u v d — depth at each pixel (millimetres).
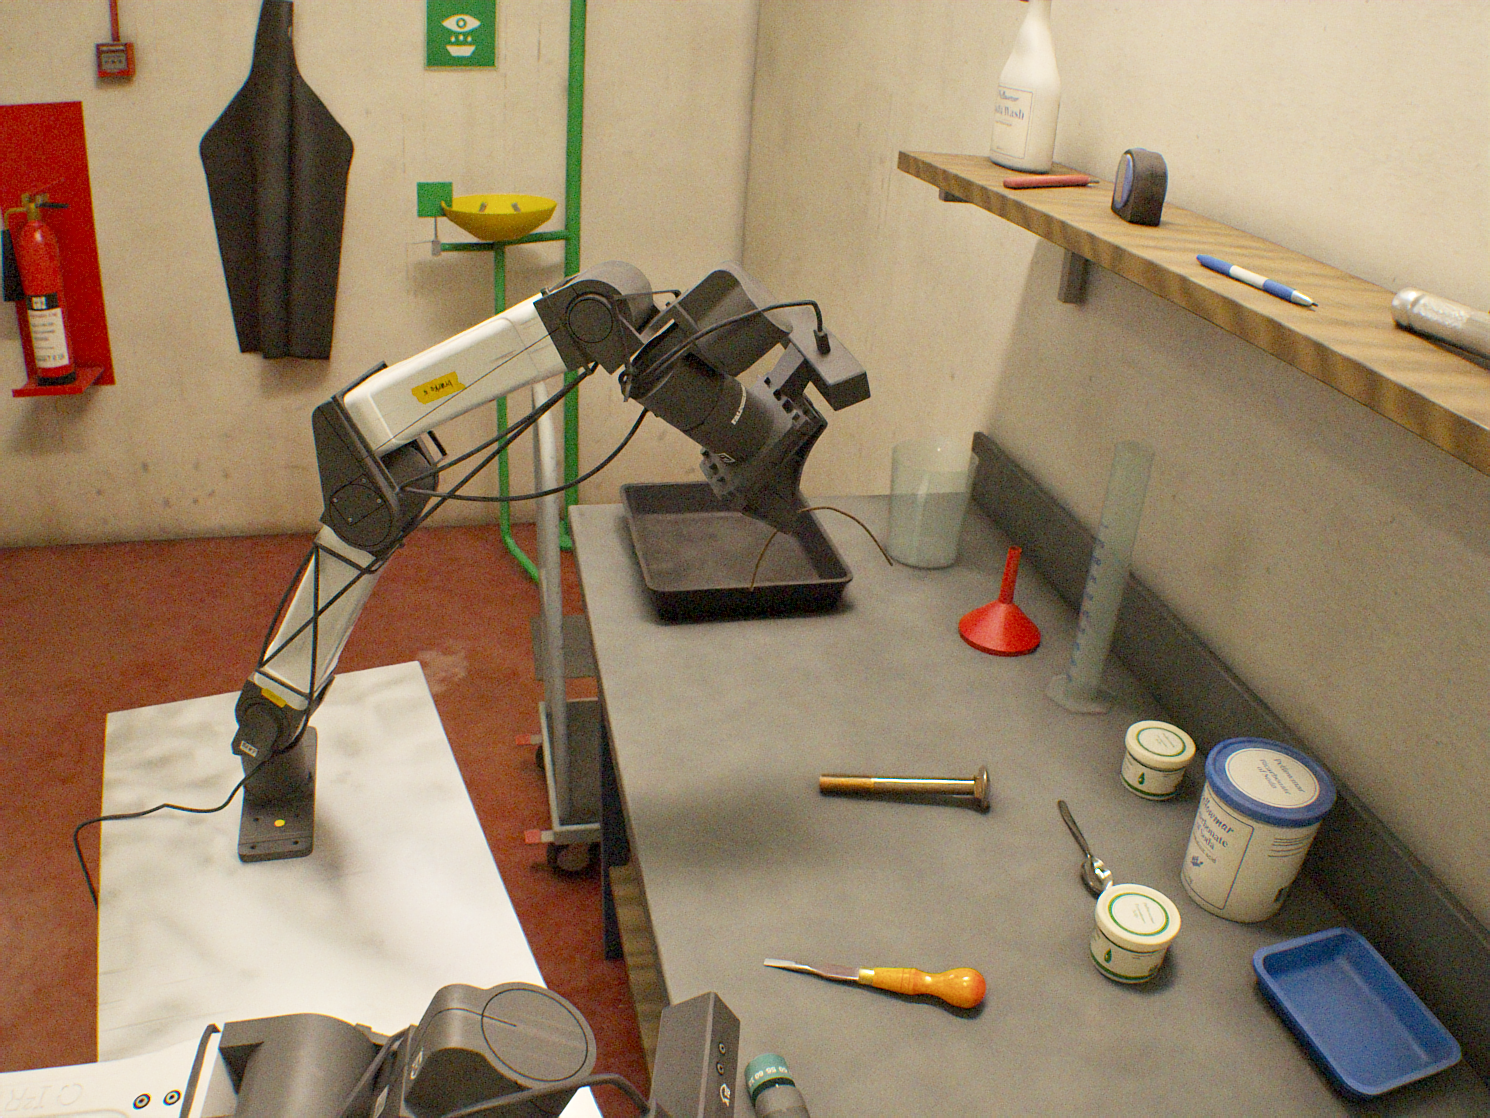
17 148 2610
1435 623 878
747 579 1445
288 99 2696
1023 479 1567
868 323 2237
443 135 2914
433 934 932
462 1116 417
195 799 1048
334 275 2944
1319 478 1014
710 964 875
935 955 900
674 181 3132
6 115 2565
